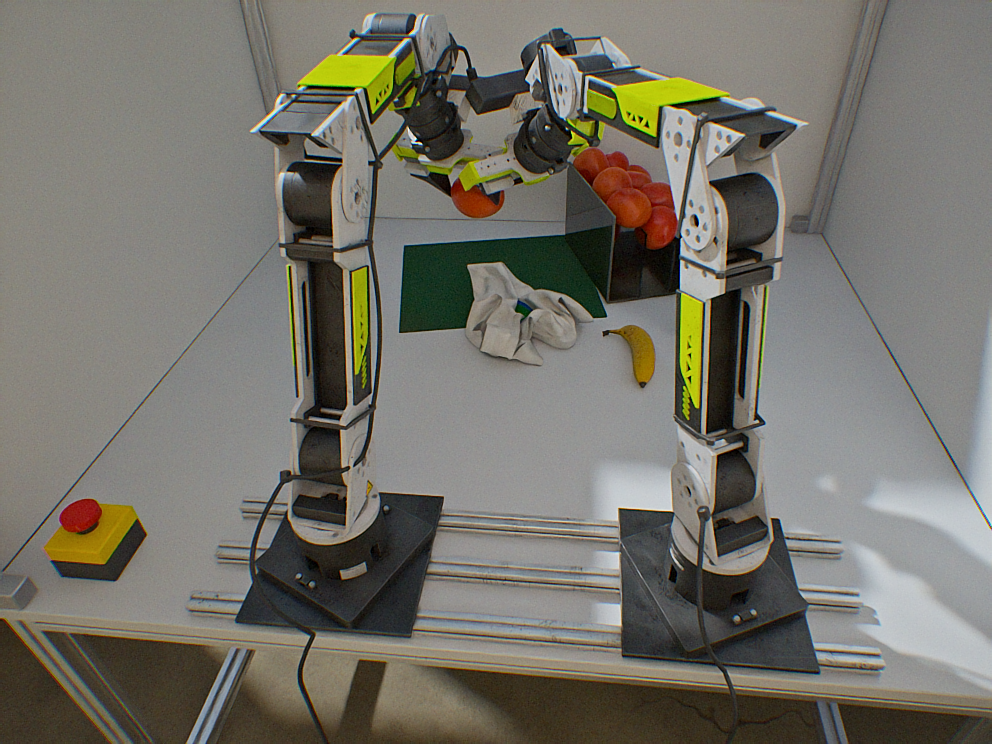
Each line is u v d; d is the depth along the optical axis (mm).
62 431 866
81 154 877
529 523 794
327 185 575
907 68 1060
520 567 746
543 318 1079
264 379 1061
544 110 727
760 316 574
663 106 532
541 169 809
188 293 1131
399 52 656
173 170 1075
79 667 852
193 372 1081
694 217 530
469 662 725
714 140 484
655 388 1018
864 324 1138
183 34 1084
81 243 884
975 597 724
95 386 922
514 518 801
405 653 706
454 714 1413
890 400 982
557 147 762
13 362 786
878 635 692
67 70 847
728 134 468
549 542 796
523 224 1479
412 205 1499
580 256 1310
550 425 959
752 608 674
